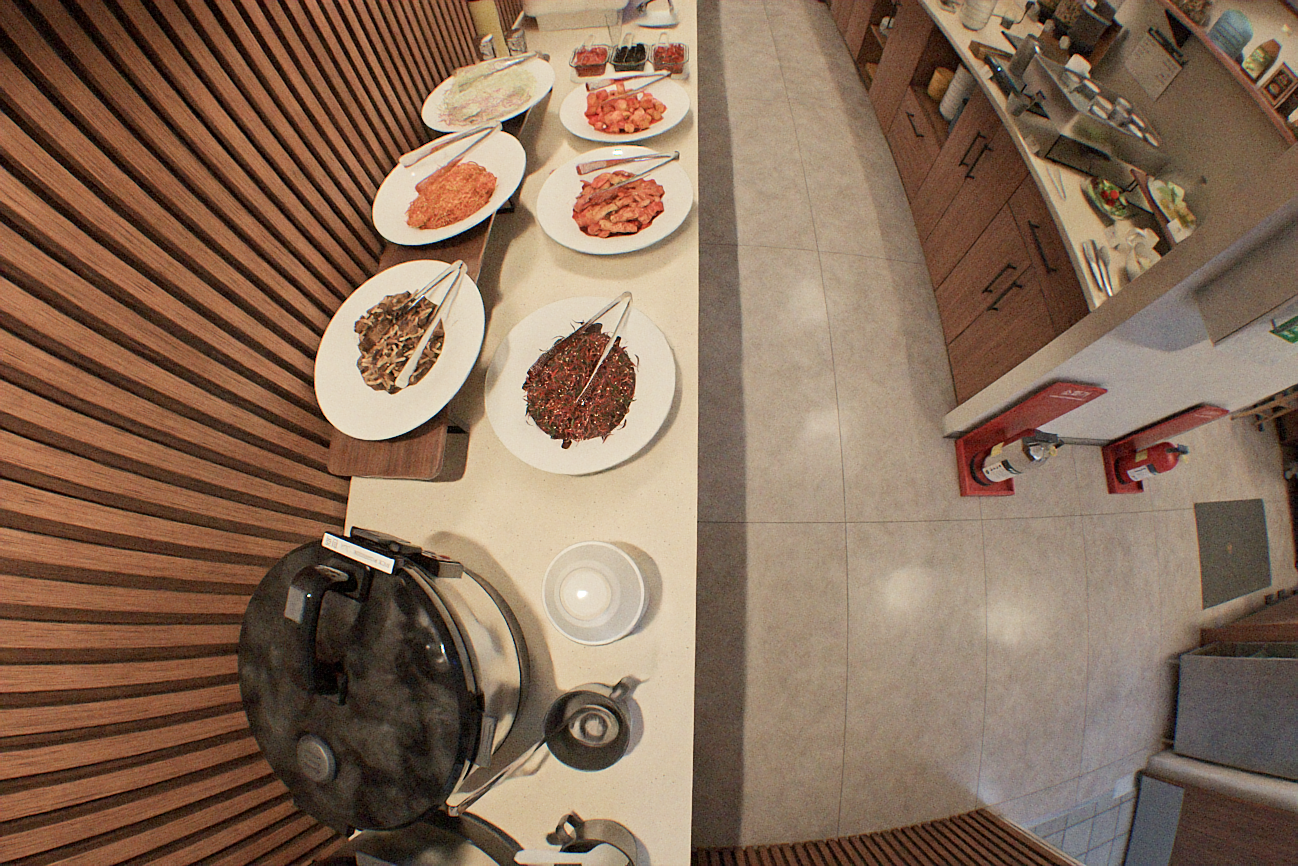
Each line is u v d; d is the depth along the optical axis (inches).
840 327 71.64
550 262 33.96
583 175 34.63
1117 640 58.20
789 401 68.25
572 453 28.31
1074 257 36.53
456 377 24.64
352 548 16.98
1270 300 16.68
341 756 14.64
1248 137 21.39
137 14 5.66
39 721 5.36
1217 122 24.94
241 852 13.34
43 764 4.83
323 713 15.07
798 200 78.69
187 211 13.01
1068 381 44.48
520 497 29.35
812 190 79.53
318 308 25.28
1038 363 44.61
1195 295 24.25
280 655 15.61
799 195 79.05
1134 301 29.41
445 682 15.91
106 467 10.57
